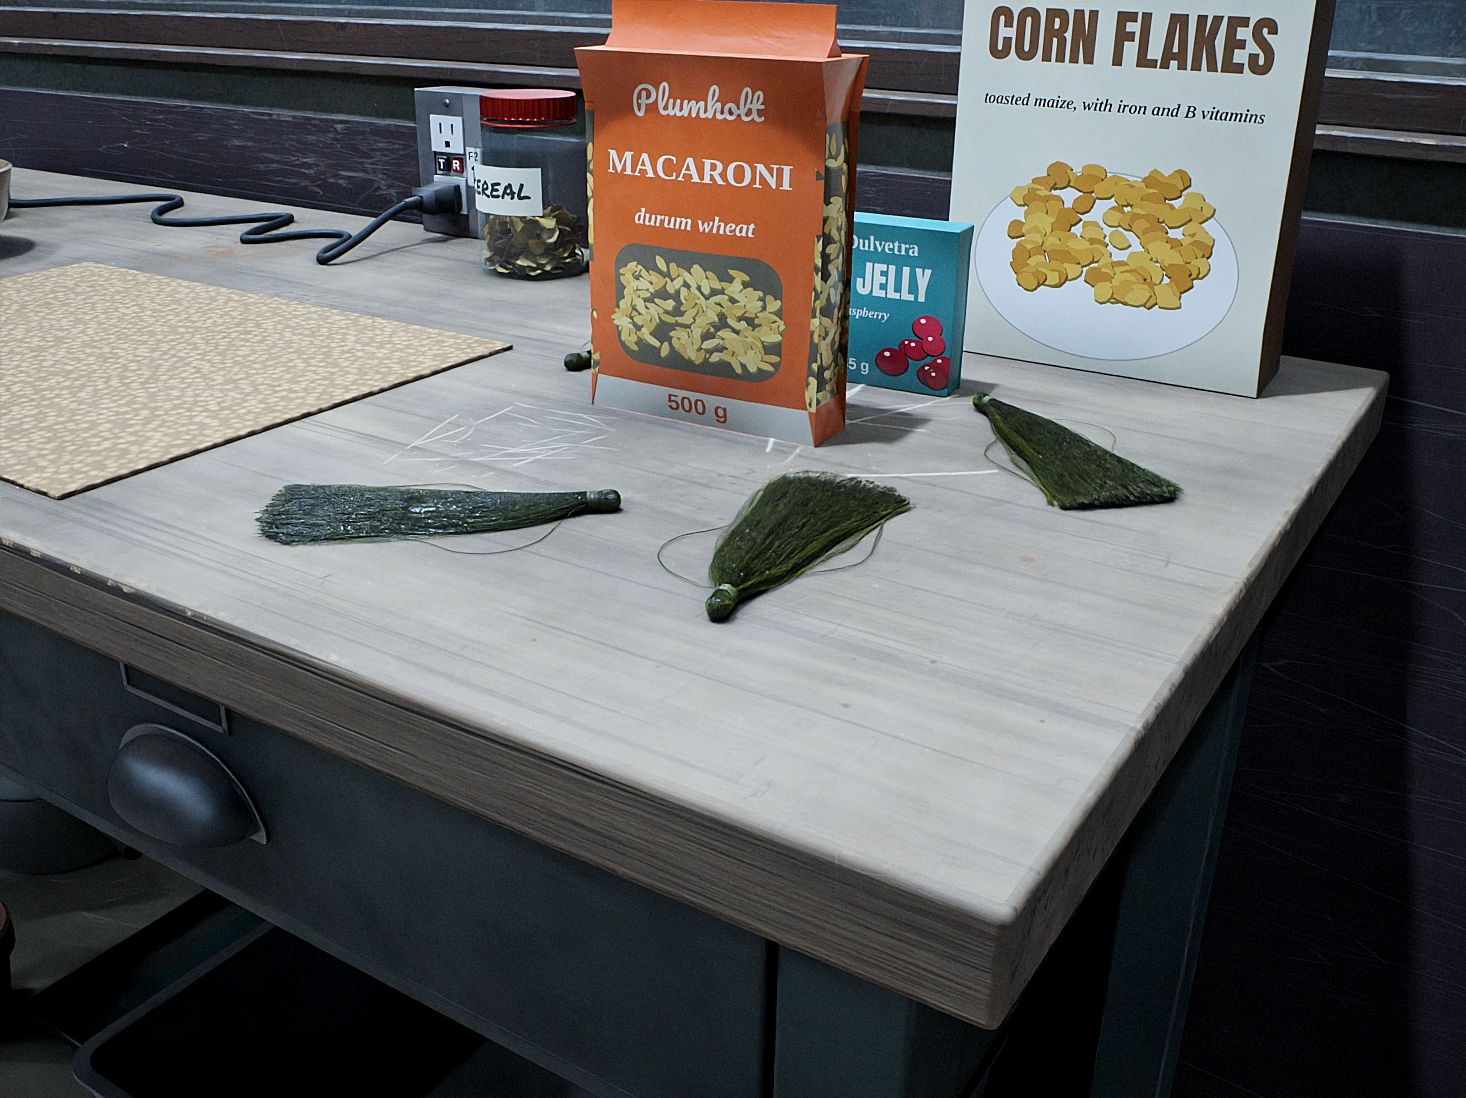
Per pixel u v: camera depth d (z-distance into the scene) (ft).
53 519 1.872
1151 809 2.926
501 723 1.401
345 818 1.835
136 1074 3.203
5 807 4.591
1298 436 2.276
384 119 3.939
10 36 4.900
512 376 2.525
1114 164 2.449
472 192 3.653
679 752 1.353
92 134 4.670
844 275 2.171
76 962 4.316
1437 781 2.921
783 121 2.011
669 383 2.269
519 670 1.502
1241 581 1.743
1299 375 2.612
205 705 1.932
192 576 1.711
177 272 3.301
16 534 1.824
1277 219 2.340
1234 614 1.715
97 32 4.626
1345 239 2.668
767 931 1.284
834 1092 1.500
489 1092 3.834
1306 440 2.257
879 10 4.891
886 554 1.804
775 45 2.027
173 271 3.310
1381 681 2.916
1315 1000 3.251
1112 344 2.564
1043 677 1.503
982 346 2.697
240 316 2.873
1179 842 2.916
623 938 1.605
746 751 1.357
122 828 2.193
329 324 2.818
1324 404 2.443
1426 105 2.596
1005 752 1.361
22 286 3.113
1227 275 2.418
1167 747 1.535
